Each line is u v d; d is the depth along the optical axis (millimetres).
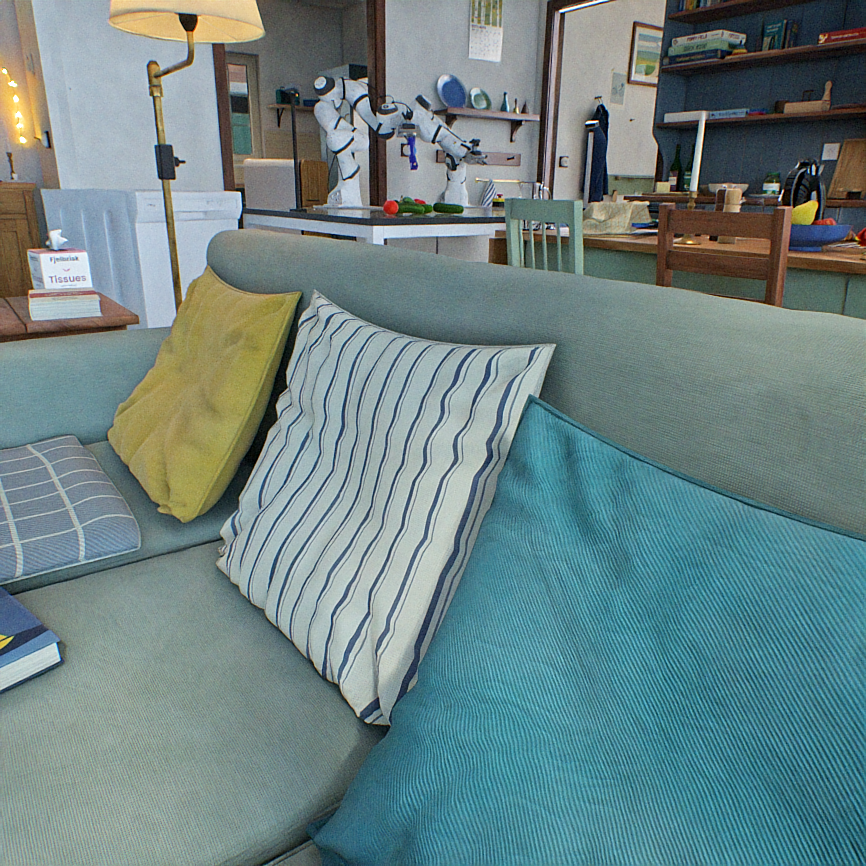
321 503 823
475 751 485
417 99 3915
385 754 531
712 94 4221
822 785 370
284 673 754
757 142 4052
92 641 805
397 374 760
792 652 390
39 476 1199
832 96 3685
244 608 871
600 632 465
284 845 592
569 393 660
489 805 463
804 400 482
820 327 506
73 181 3810
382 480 750
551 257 2652
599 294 653
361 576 724
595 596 472
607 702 456
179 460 1100
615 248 2333
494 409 661
